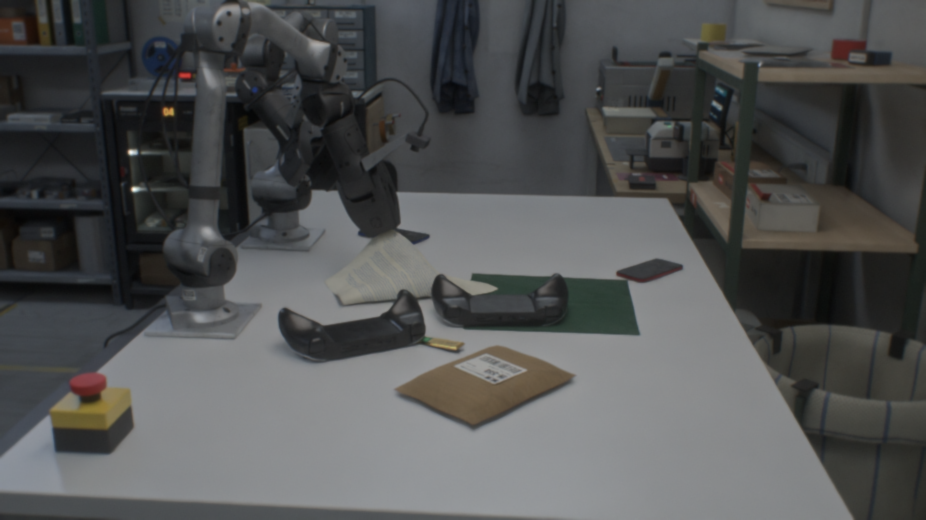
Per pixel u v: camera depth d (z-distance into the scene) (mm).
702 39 3482
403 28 4093
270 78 1780
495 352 1306
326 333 1358
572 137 4172
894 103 2182
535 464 1056
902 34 2145
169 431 1128
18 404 3174
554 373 1253
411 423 1152
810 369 1875
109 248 4048
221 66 1420
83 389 1066
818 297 2506
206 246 1408
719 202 2215
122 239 3980
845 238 1915
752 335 2296
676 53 4031
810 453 1084
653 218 2140
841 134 2362
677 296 1616
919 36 2050
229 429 1134
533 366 1261
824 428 1565
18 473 1032
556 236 1987
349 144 1597
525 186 4254
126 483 1012
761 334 2300
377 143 4005
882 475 1574
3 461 1057
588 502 980
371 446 1095
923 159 2011
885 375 1835
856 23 2456
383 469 1044
